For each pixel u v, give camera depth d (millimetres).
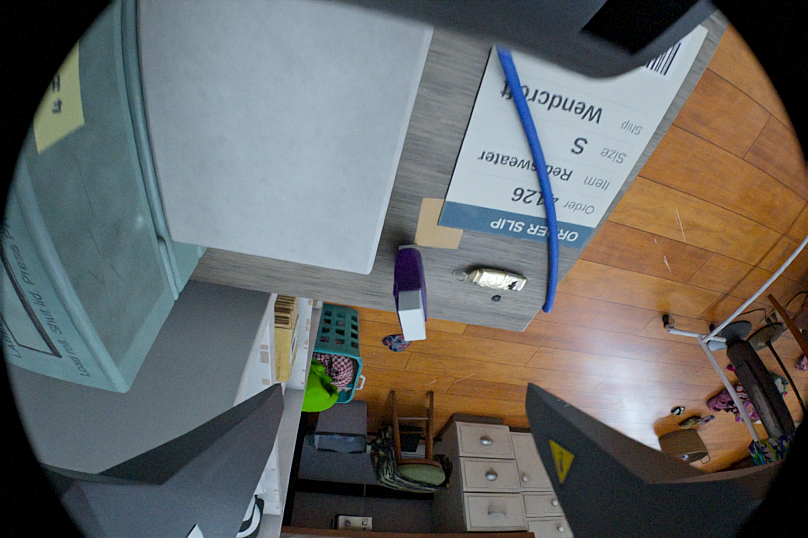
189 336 252
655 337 1820
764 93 924
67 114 87
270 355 370
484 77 169
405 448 2430
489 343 1810
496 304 288
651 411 2478
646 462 72
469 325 1704
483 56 164
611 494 75
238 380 240
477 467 2088
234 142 139
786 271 1493
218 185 152
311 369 1359
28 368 138
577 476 89
